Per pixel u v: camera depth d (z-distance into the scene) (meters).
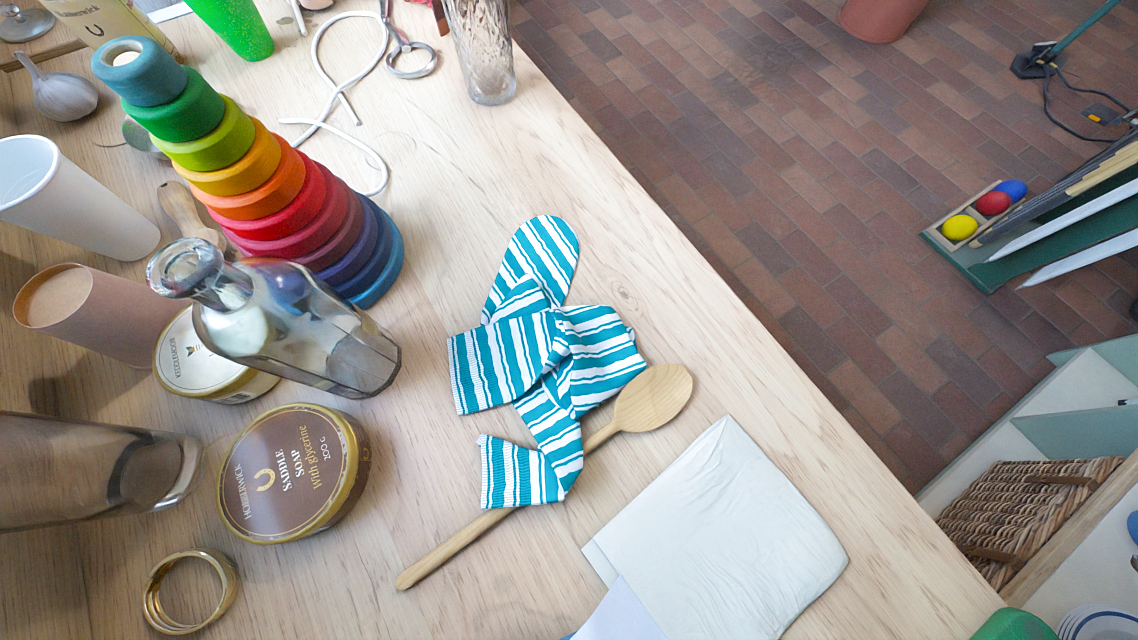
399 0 0.590
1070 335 1.346
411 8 0.583
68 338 0.316
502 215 0.445
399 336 0.390
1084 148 1.664
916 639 0.300
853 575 0.316
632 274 0.417
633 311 0.401
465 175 0.466
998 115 1.733
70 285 0.320
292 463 0.310
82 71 0.528
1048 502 0.849
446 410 0.363
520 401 0.362
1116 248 0.992
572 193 0.457
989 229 1.432
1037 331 1.350
